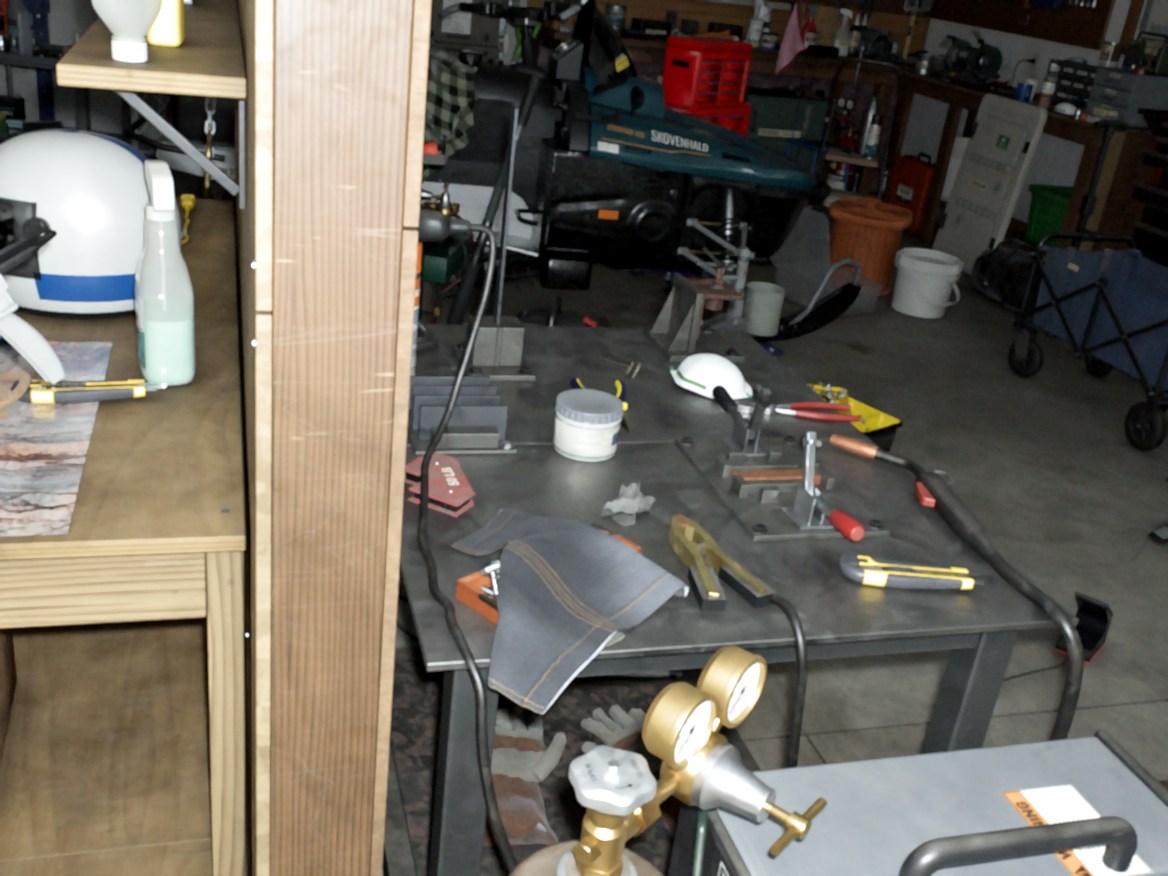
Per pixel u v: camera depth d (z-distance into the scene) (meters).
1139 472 4.048
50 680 1.729
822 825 0.978
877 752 2.444
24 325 1.091
